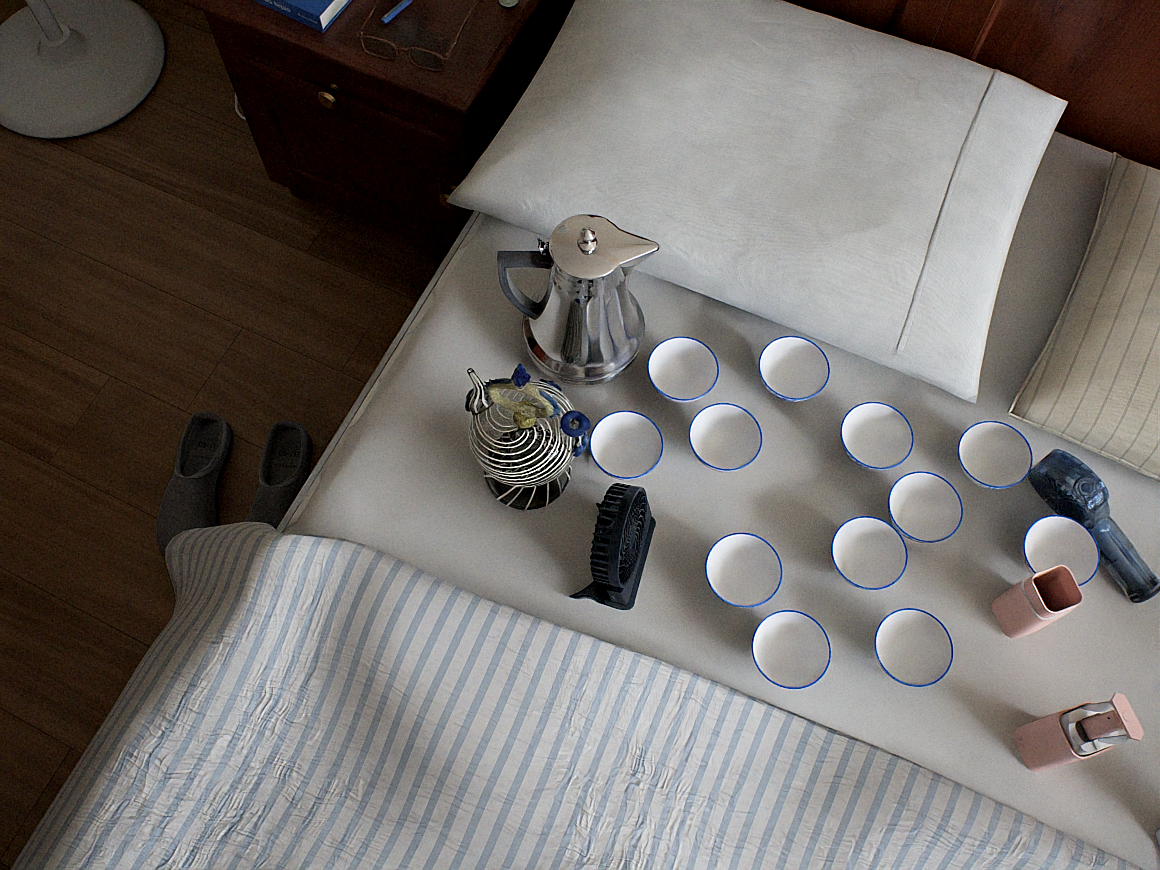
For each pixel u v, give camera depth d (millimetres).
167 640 1172
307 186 1954
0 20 2271
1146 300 1282
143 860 1071
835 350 1364
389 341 1972
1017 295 1400
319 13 1523
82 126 2132
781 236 1293
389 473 1286
